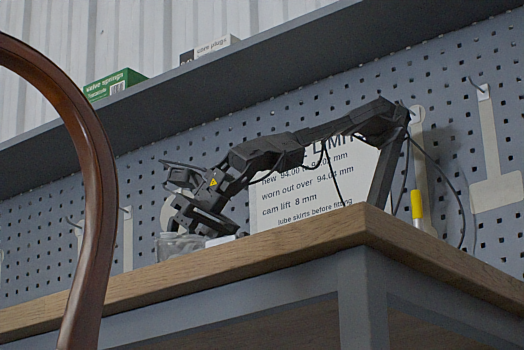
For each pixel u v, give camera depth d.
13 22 3.358
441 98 2.298
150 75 2.918
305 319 1.752
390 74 2.393
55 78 1.299
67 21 3.186
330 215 1.457
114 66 3.006
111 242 1.227
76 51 3.131
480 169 2.195
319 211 2.394
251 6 2.751
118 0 3.084
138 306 1.667
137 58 2.957
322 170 2.421
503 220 2.133
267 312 1.541
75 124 1.297
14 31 3.341
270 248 1.500
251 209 2.508
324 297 1.490
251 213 2.505
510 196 2.138
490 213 2.154
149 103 2.576
